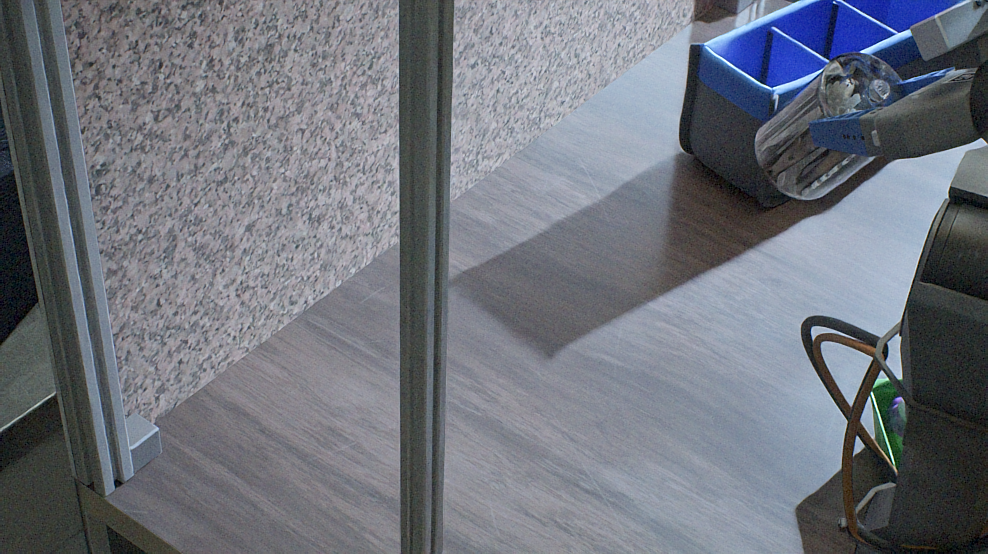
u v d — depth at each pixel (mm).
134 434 1226
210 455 1249
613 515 1217
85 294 1108
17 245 1416
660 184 1530
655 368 1339
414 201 864
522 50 1487
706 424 1292
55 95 1004
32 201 1051
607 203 1505
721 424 1293
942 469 842
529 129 1561
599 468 1252
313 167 1301
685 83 1662
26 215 1066
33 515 1375
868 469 1261
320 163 1306
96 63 1057
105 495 1212
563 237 1465
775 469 1258
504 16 1437
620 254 1450
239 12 1149
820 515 1223
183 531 1191
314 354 1339
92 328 1129
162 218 1176
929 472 852
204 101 1159
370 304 1388
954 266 776
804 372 1342
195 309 1254
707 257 1451
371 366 1330
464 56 1412
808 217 1499
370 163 1364
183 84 1133
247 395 1300
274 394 1302
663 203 1508
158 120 1128
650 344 1361
